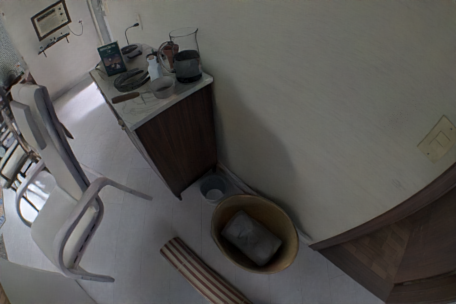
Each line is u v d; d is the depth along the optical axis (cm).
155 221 121.7
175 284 95.7
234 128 93.4
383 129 36.4
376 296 74.0
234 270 101.7
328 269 95.8
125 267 100.1
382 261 90.0
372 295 75.6
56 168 70.4
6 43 102.0
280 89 56.9
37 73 177.3
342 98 41.9
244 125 85.2
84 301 71.2
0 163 91.6
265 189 108.3
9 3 73.3
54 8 145.3
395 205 42.2
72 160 65.9
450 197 63.7
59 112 202.4
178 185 112.5
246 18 48.0
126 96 60.2
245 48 56.5
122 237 113.2
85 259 99.3
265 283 95.3
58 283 66.7
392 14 19.8
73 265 65.9
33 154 125.8
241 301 79.2
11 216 107.0
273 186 98.8
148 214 124.7
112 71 81.6
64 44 189.4
